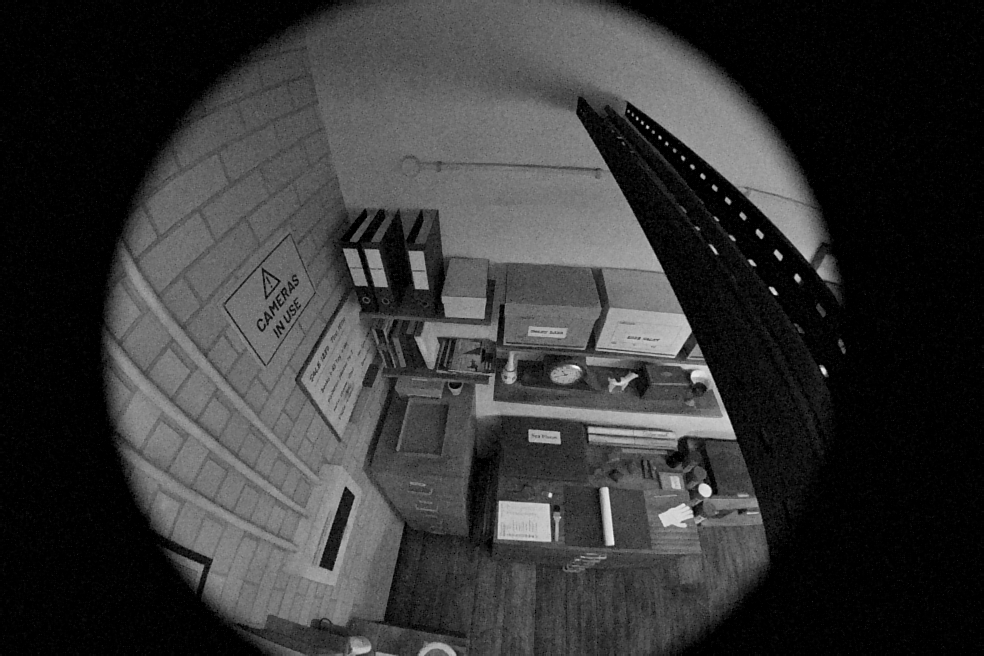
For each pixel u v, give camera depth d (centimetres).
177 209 56.3
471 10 76.5
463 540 251.9
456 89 93.0
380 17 78.9
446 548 247.9
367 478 171.0
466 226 127.6
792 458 16.3
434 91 94.0
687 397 163.2
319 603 120.7
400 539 242.4
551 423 218.6
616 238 123.5
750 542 235.2
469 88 92.5
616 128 76.1
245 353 80.7
